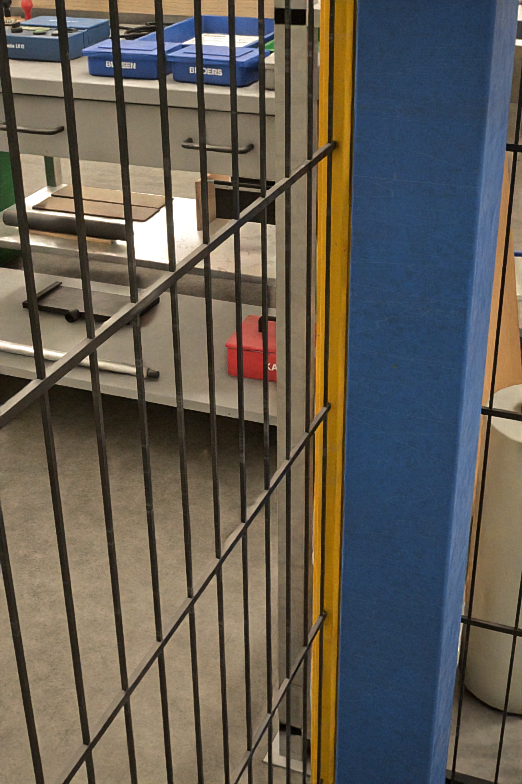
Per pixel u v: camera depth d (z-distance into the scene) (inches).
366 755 52.83
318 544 54.55
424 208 39.24
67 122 25.85
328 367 49.69
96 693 76.37
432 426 43.18
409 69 37.19
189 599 38.25
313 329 57.16
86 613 83.93
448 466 43.74
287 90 38.86
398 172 38.99
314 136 52.16
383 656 49.56
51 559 89.98
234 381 100.15
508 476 62.04
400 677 49.75
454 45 36.27
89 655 79.79
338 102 43.91
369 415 44.05
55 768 70.43
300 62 49.55
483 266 41.42
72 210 136.85
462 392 42.08
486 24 35.59
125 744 72.18
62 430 108.42
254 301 135.55
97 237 127.82
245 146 83.24
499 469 62.44
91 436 107.32
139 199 140.24
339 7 42.17
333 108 44.10
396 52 37.10
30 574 88.26
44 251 127.29
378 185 39.50
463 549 49.32
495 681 68.75
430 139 38.02
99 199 140.48
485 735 68.25
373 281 41.30
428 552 46.01
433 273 40.24
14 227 132.62
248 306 114.87
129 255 29.84
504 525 63.57
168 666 78.68
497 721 69.27
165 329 110.16
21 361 104.31
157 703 75.45
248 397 97.44
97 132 87.51
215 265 120.86
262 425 108.76
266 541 45.48
